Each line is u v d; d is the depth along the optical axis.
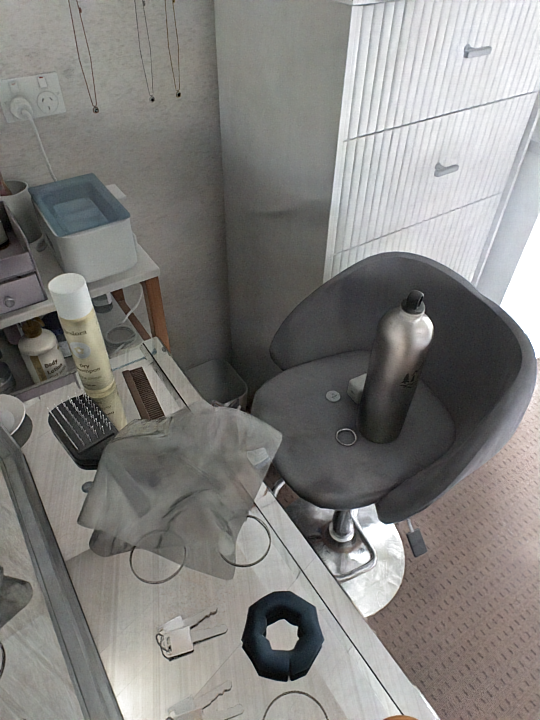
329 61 0.829
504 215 1.363
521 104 1.126
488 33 0.945
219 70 1.123
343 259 1.110
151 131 1.147
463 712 1.204
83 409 0.773
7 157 1.018
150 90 1.092
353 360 1.117
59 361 1.035
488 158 1.182
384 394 0.861
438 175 1.065
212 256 1.462
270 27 0.921
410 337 0.771
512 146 1.203
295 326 1.108
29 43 0.925
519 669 1.270
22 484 0.641
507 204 1.343
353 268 1.048
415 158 1.041
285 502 1.592
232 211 1.332
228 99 1.137
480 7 0.897
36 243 1.030
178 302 1.496
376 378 0.853
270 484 1.637
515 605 1.380
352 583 1.386
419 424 0.990
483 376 0.954
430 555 1.477
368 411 0.914
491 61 0.995
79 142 1.076
